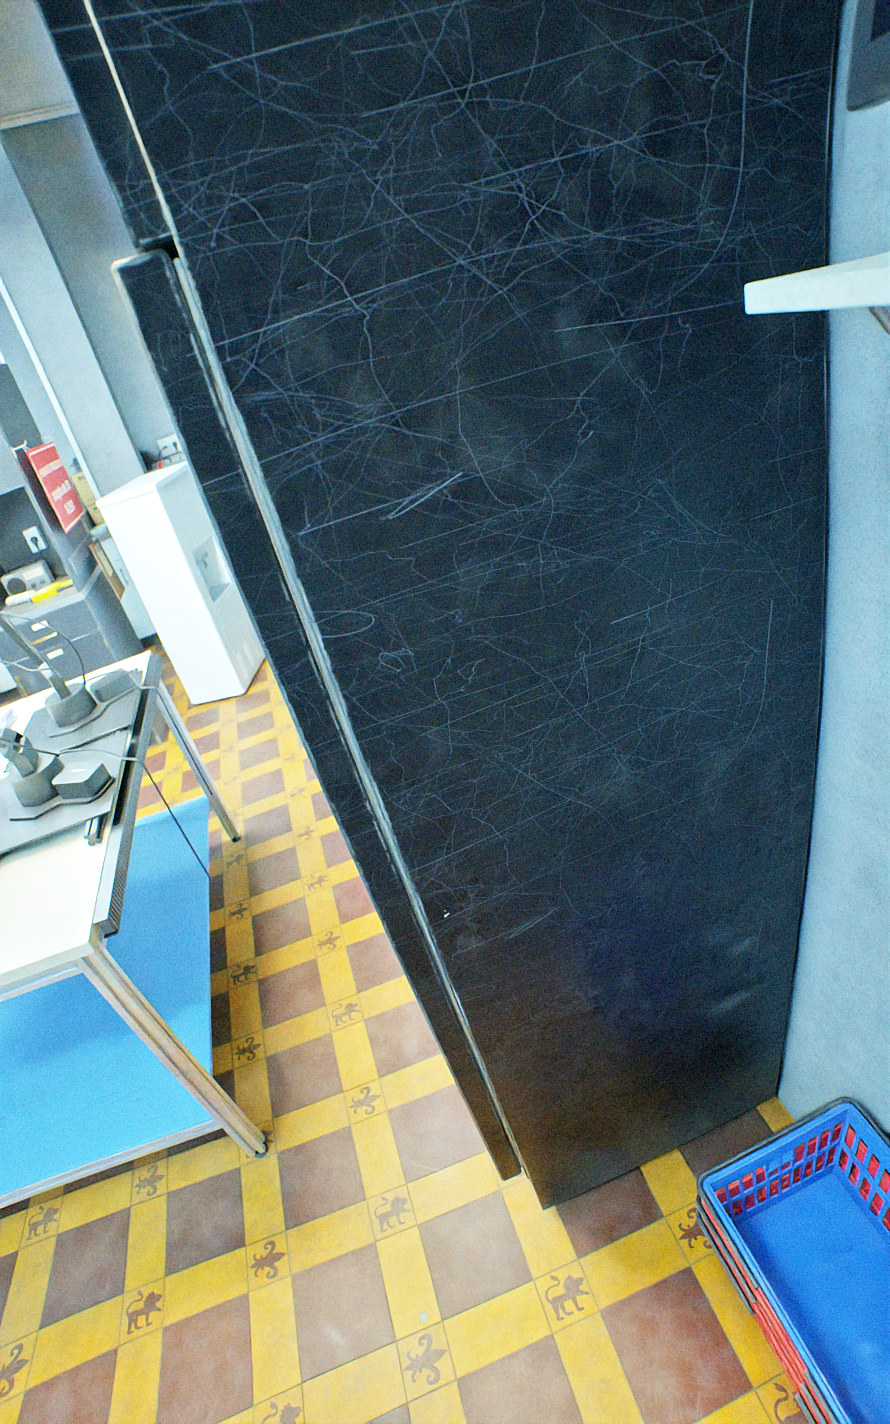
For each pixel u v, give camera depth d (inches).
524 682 27.73
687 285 22.08
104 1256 58.09
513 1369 45.12
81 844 56.14
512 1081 41.13
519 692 27.88
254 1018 78.55
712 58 18.99
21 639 69.16
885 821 32.55
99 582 137.52
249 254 18.22
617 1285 47.97
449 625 25.62
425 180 18.53
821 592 30.21
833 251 23.33
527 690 27.95
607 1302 47.19
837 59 20.58
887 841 32.86
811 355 24.59
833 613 31.28
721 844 36.22
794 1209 44.61
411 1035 72.05
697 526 26.70
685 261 21.67
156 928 81.83
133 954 78.82
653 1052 44.63
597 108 18.79
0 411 109.73
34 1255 59.43
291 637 24.06
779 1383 41.18
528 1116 43.84
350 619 24.39
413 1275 51.89
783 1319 34.21
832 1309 39.53
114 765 63.55
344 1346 48.60
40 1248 59.87
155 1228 59.42
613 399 23.33
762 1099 54.65
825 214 23.01
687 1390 41.98
